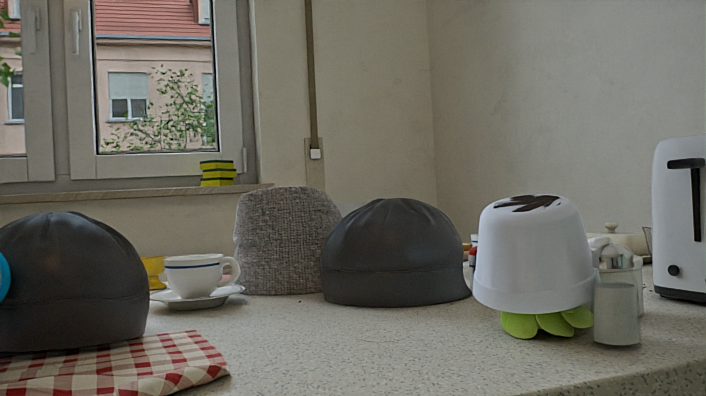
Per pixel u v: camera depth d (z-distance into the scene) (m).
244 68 1.897
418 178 1.938
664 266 0.646
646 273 0.857
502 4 1.513
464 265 0.944
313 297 0.809
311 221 0.856
